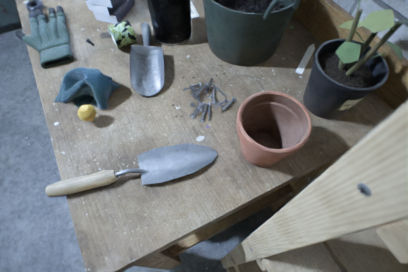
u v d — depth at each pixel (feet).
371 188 0.411
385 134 0.345
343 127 1.701
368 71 1.530
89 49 2.057
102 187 1.498
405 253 0.403
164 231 1.380
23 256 3.889
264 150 1.236
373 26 1.064
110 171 1.463
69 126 1.702
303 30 2.172
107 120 1.725
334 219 0.548
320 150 1.617
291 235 0.811
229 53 1.868
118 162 1.576
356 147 0.407
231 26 1.630
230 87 1.863
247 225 4.118
